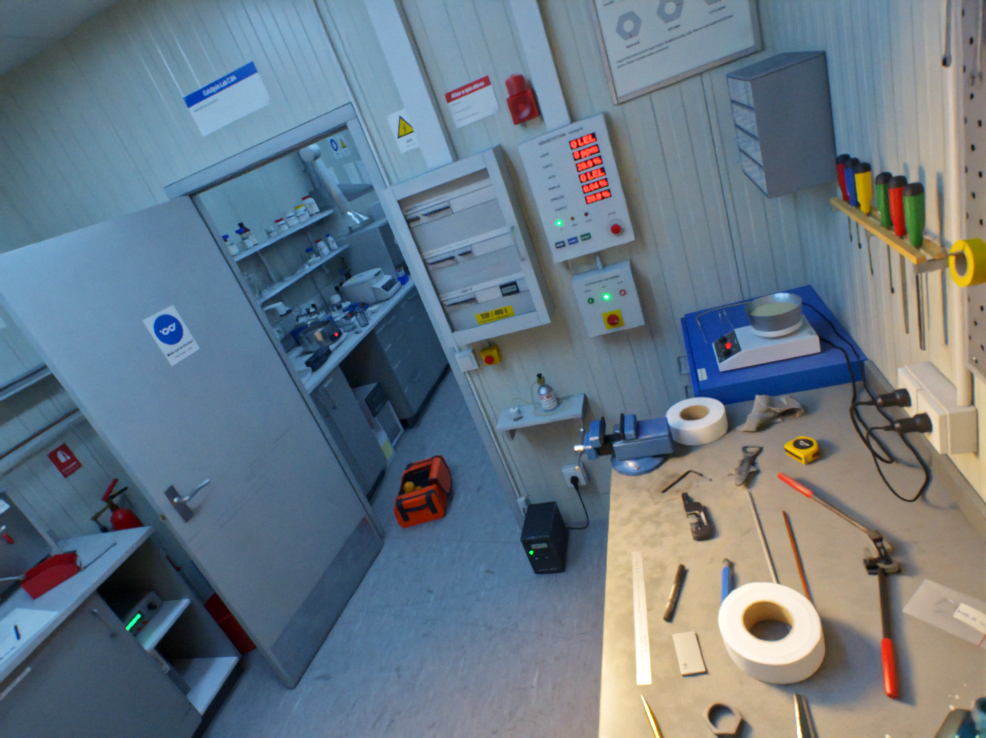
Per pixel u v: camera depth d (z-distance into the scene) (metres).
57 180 2.511
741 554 1.158
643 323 2.109
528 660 2.171
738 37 1.704
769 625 1.005
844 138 1.296
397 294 4.467
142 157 2.360
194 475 2.203
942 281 0.971
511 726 1.963
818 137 1.368
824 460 1.305
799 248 1.948
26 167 2.515
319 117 2.099
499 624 2.374
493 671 2.183
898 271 1.157
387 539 3.186
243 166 2.264
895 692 0.832
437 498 3.137
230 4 1.995
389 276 4.584
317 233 4.854
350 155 5.669
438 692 2.188
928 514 1.087
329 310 4.623
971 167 0.761
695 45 1.738
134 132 2.314
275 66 2.061
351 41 1.962
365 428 3.636
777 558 1.120
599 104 1.879
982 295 0.809
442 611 2.554
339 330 3.708
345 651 2.549
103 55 2.190
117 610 2.411
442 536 3.033
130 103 2.258
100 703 2.016
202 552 2.181
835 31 1.199
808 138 1.373
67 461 2.618
